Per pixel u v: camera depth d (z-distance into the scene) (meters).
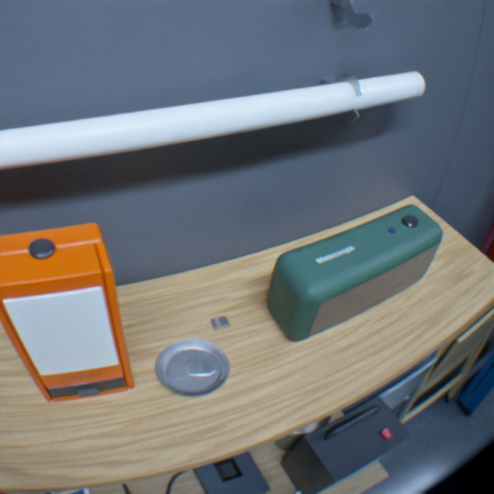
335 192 0.427
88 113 0.300
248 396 0.260
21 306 0.196
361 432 0.440
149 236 0.363
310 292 0.277
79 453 0.205
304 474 0.447
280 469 0.524
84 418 0.236
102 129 0.266
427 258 0.323
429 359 0.880
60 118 0.294
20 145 0.249
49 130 0.259
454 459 0.880
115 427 0.231
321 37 0.343
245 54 0.324
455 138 0.490
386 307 0.331
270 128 0.361
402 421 1.022
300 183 0.401
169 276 0.388
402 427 0.428
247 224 0.398
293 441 0.524
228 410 0.248
